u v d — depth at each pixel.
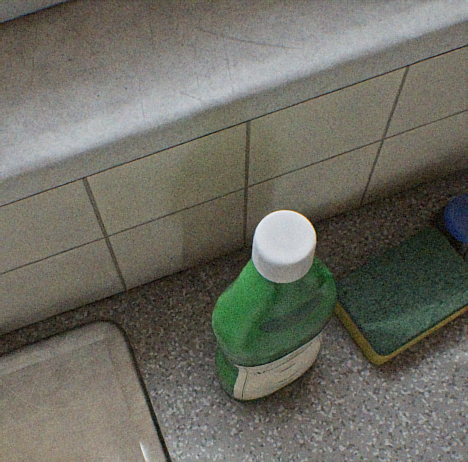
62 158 0.406
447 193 0.616
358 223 0.611
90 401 0.572
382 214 0.613
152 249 0.550
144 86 0.415
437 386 0.564
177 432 0.563
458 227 0.566
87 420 0.567
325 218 0.611
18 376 0.581
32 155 0.405
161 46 0.423
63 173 0.417
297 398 0.567
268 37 0.422
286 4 0.428
